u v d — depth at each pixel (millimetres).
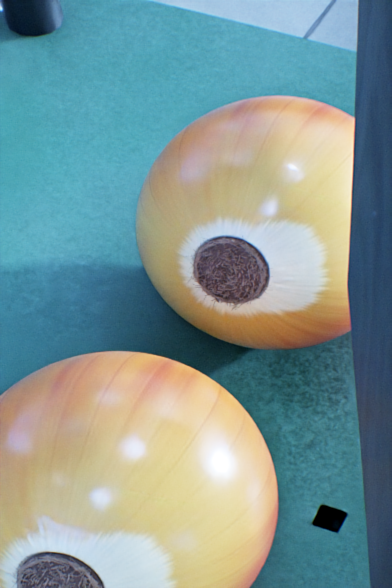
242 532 339
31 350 448
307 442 426
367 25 106
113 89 526
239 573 343
